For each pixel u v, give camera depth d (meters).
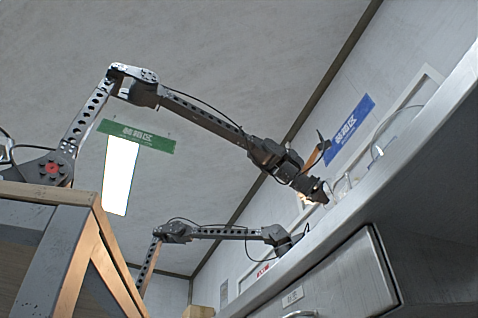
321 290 0.413
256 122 2.226
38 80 1.880
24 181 0.337
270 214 2.258
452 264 0.386
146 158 2.447
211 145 2.369
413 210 0.365
